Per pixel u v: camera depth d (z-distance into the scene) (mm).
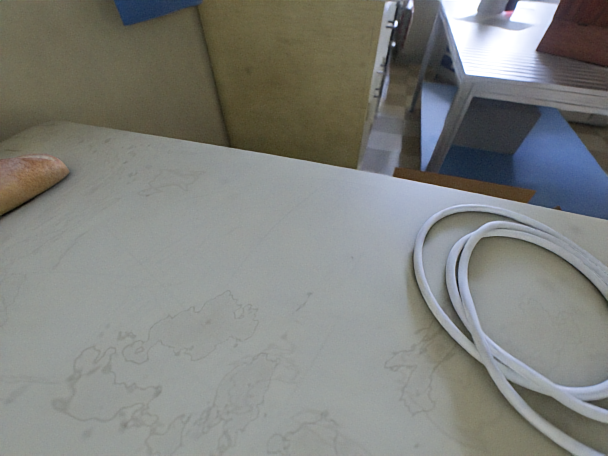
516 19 1092
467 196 296
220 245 254
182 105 805
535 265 234
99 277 232
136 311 211
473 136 1257
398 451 151
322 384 175
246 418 163
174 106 774
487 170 1178
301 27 716
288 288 223
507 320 201
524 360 182
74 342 194
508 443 152
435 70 2459
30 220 281
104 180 326
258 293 221
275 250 250
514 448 150
